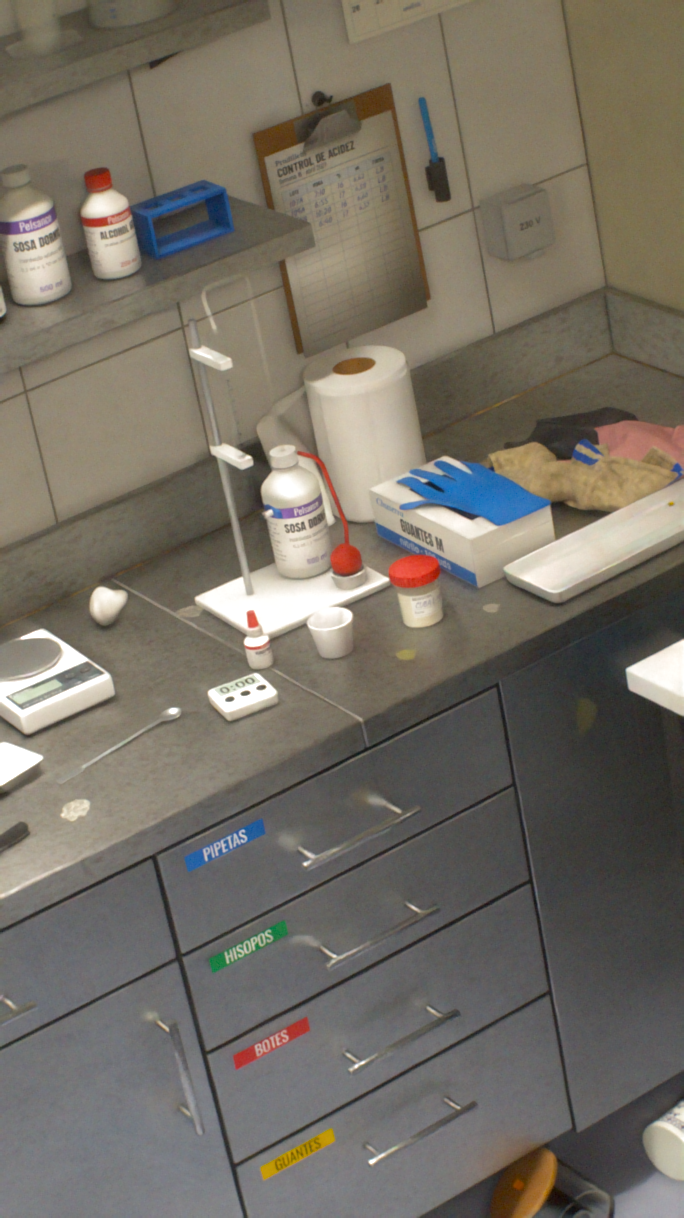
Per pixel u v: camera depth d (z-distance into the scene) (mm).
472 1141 3810
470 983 3724
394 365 3932
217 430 3718
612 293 4297
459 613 3697
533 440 4102
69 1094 3416
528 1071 3830
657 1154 4028
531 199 4134
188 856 3413
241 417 4039
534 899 3756
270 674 3642
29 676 3668
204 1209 3585
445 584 3776
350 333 4082
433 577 3653
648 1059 3955
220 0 3621
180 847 3404
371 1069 3672
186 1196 3562
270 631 3720
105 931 3378
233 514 3769
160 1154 3520
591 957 3836
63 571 3925
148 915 3406
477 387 4228
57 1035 3382
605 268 4322
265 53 3891
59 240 3642
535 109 4169
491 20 4082
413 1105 3731
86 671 3650
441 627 3672
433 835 3617
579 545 3796
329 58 3950
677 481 3874
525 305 4261
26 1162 3409
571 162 4233
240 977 3510
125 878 3372
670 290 4206
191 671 3686
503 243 4146
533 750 3672
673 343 4213
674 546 3756
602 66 4124
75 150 3774
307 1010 3584
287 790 3471
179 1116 3519
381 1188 3743
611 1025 3895
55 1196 3448
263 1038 3558
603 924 3830
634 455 3971
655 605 3718
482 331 4230
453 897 3665
